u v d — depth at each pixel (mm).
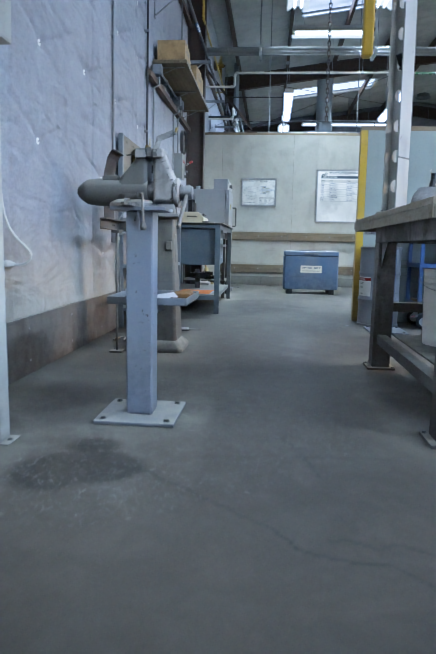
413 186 4905
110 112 4079
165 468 1632
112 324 4230
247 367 3032
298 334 4230
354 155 9288
